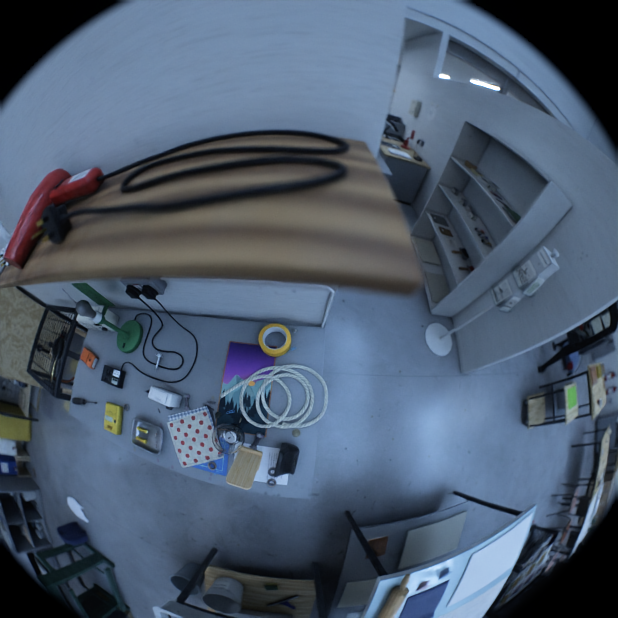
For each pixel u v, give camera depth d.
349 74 0.107
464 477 1.089
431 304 1.714
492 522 0.746
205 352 0.691
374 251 0.101
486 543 0.272
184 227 0.111
